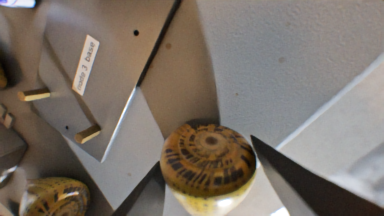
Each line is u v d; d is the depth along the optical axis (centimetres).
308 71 9.6
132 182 16.1
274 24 9.5
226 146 9.0
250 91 10.8
